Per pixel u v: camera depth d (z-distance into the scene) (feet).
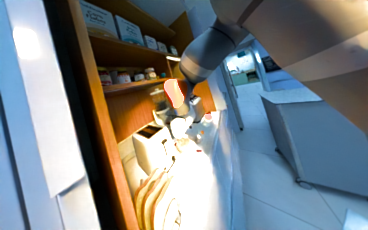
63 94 0.250
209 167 1.277
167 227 0.716
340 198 2.174
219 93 2.919
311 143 2.298
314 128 2.236
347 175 2.059
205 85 3.031
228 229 1.282
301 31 0.340
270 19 0.378
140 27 2.620
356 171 1.986
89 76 0.550
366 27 0.254
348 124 1.961
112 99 2.076
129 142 2.098
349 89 0.309
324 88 0.368
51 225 0.296
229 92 5.504
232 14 0.487
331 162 2.161
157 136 1.351
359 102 0.300
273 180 2.841
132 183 1.302
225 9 0.501
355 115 0.320
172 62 3.494
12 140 0.281
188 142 1.665
